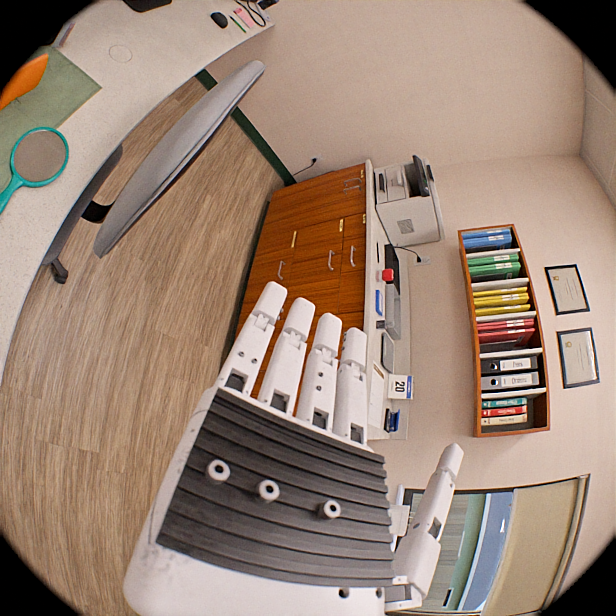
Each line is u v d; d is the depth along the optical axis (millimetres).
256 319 150
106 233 391
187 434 78
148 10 348
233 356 117
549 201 1375
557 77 822
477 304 1219
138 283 1157
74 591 411
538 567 630
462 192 1780
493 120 1421
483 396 1036
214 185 1637
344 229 1521
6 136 182
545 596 467
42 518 496
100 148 372
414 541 86
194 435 76
